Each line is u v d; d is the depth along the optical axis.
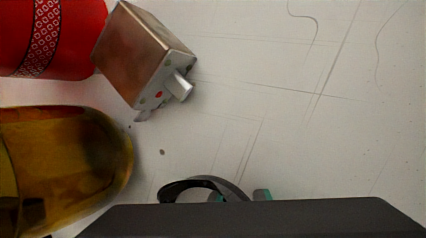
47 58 0.158
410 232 0.057
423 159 0.112
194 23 0.157
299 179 0.138
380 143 0.119
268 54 0.138
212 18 0.151
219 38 0.150
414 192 0.115
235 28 0.145
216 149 0.159
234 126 0.152
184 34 0.161
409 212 0.116
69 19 0.157
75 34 0.163
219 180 0.154
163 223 0.071
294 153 0.138
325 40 0.125
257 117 0.145
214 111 0.157
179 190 0.153
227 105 0.152
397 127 0.115
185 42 0.161
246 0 0.141
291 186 0.140
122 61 0.148
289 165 0.140
